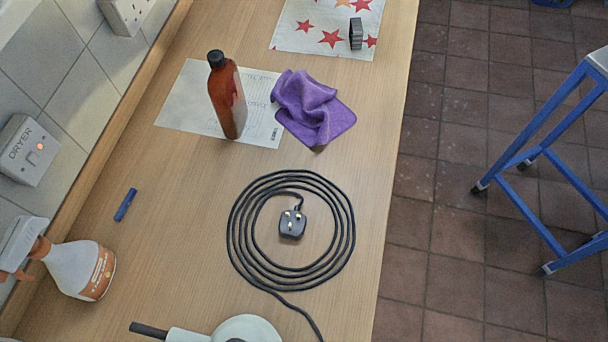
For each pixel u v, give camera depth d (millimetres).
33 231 529
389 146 828
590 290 1526
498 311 1502
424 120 1938
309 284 697
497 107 1960
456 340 1458
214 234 748
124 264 726
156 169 821
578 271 1563
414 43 2189
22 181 614
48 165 648
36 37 613
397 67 933
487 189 1748
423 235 1656
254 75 936
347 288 691
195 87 925
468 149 1850
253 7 1052
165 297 695
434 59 2127
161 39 950
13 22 336
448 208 1711
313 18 1022
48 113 664
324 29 1001
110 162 833
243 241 739
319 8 1040
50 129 675
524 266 1580
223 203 778
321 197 773
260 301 686
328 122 823
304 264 714
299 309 671
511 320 1485
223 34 1007
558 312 1492
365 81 916
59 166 712
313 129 853
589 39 2157
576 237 1629
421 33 2224
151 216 770
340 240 727
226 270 714
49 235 711
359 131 849
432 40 2195
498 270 1576
